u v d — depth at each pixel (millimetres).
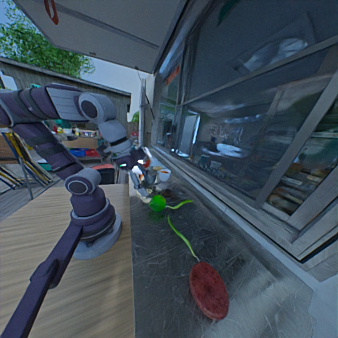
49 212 408
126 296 230
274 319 136
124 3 478
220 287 150
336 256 167
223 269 185
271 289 166
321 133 229
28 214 386
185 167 590
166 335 115
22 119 164
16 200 1275
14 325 116
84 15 535
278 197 376
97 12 521
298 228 219
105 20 560
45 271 162
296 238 200
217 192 362
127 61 910
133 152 179
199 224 279
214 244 229
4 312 188
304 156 1299
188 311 134
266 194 261
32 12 530
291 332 127
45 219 378
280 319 137
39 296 140
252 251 249
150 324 121
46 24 594
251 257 212
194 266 172
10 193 1371
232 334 121
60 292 221
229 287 162
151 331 116
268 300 153
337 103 300
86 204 251
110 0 468
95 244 289
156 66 974
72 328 183
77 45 747
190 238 236
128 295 232
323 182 188
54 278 168
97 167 1554
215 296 140
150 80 1459
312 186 245
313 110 186
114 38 675
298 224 219
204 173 481
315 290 190
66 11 515
